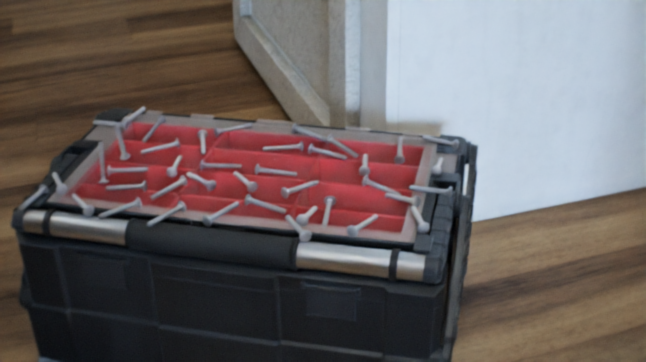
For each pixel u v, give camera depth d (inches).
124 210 43.88
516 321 48.00
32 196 41.05
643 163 59.83
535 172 56.97
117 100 75.18
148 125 50.05
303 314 39.61
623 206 58.63
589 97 55.50
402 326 38.56
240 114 72.15
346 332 39.60
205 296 40.15
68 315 42.72
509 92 53.34
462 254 40.44
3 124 71.45
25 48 87.69
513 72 52.74
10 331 47.34
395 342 39.08
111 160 47.80
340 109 56.49
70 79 79.75
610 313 48.28
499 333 47.12
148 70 81.11
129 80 79.09
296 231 38.93
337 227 41.60
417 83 51.02
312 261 37.76
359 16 52.75
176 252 39.07
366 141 47.56
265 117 71.57
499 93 53.14
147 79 79.18
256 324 40.31
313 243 38.11
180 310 40.93
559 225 56.67
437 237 38.32
